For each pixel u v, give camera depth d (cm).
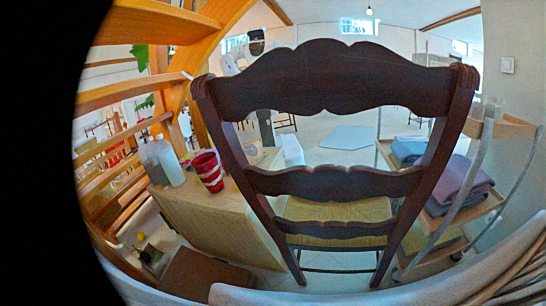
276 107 18.3
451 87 16.5
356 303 17.4
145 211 66.9
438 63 42.8
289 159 108.1
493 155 56.2
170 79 37.4
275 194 29.2
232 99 18.1
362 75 15.7
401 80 15.9
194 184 42.6
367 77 15.8
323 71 15.5
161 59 42.1
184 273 32.2
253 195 30.3
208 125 20.7
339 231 34.3
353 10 271.8
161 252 43.3
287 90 16.9
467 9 147.5
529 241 13.5
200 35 39.0
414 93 16.9
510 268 12.1
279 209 61.8
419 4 195.5
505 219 41.1
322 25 352.6
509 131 21.0
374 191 26.8
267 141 104.8
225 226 40.1
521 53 27.0
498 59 42.3
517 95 36.3
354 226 33.1
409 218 32.8
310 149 205.1
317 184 25.8
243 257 52.3
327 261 70.7
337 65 15.1
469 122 22.4
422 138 87.7
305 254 74.7
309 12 274.8
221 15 39.5
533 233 14.3
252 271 59.0
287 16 280.3
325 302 19.9
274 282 55.5
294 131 274.7
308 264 68.5
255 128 307.0
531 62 23.3
